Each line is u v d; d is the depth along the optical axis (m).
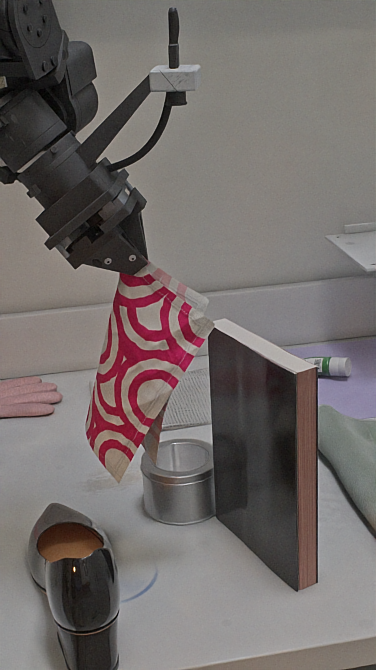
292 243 1.313
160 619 0.791
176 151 1.236
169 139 1.229
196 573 0.849
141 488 0.994
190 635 0.771
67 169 0.729
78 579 0.690
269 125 1.247
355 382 1.217
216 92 1.219
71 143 0.736
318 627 0.772
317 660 0.757
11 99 0.714
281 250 1.313
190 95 1.214
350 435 0.996
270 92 1.232
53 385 1.231
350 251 1.193
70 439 1.108
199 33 1.188
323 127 1.262
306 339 1.350
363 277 1.340
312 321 1.341
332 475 0.999
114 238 0.742
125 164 0.759
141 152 0.754
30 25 0.680
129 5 1.161
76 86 0.764
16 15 0.665
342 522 0.915
